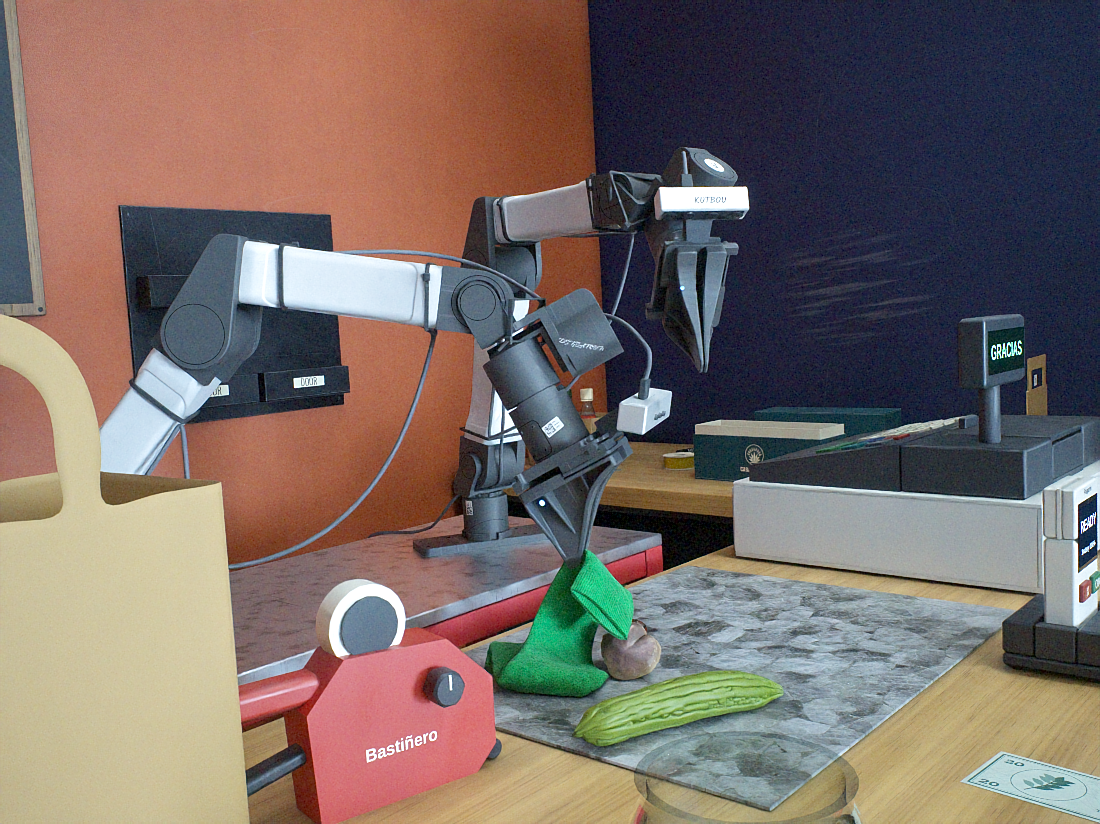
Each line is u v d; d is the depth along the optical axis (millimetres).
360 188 2159
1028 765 757
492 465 1412
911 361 2253
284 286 947
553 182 2617
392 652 747
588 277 2730
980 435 1241
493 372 956
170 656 538
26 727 479
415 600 1192
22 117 1639
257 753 853
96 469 504
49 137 1683
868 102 2254
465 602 1186
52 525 487
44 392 483
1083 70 1980
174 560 539
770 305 2456
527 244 1389
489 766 805
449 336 2359
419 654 760
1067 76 1999
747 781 749
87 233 1733
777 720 855
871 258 2286
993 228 2115
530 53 2542
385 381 2221
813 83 2330
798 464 1354
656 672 983
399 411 2252
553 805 735
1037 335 2083
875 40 2230
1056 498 921
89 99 1730
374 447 2202
